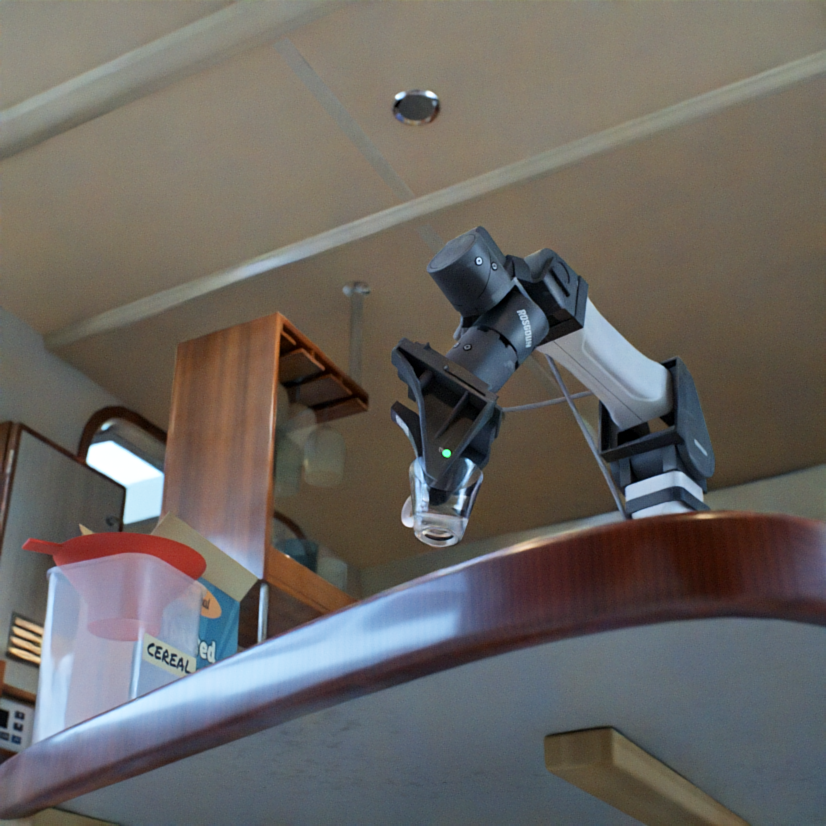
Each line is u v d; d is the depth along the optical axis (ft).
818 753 2.308
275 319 6.815
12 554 7.188
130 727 2.279
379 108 6.713
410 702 2.000
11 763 2.682
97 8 6.056
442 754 2.304
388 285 7.986
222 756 2.312
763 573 1.537
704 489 4.141
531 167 7.082
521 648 1.658
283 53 6.331
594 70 6.515
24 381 8.246
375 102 6.673
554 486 10.486
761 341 8.643
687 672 1.863
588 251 7.726
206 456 6.606
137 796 2.616
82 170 7.075
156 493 11.544
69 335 8.421
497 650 1.665
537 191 7.228
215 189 7.254
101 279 7.988
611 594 1.566
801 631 1.700
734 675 1.877
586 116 6.815
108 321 8.288
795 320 8.429
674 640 1.732
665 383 4.182
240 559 6.180
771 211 7.430
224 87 6.543
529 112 6.774
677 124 6.752
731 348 8.711
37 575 7.333
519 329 3.581
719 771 2.433
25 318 8.345
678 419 4.047
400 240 7.591
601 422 4.309
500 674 1.869
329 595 6.611
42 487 7.550
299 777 2.466
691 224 7.519
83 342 8.471
